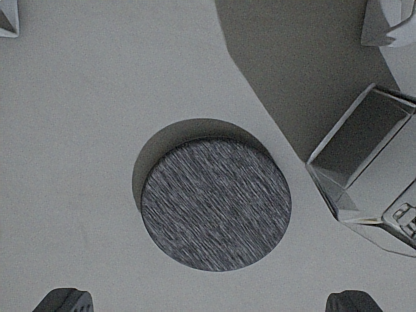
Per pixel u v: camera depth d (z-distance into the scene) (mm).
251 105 189
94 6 175
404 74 180
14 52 184
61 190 212
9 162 207
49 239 226
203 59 181
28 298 244
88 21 177
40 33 180
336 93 185
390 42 157
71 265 232
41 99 193
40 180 211
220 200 198
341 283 228
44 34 180
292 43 177
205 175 193
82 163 205
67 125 197
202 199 198
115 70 185
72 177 209
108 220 219
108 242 224
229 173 191
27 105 194
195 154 188
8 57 185
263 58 180
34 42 182
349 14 171
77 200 214
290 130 193
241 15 173
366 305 87
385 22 166
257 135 195
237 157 188
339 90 184
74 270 234
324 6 170
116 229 221
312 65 180
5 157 206
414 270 222
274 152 198
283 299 235
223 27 175
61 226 222
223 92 187
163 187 196
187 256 212
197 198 198
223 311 241
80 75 187
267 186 193
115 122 196
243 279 230
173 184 195
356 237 215
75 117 196
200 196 197
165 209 201
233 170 191
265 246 207
